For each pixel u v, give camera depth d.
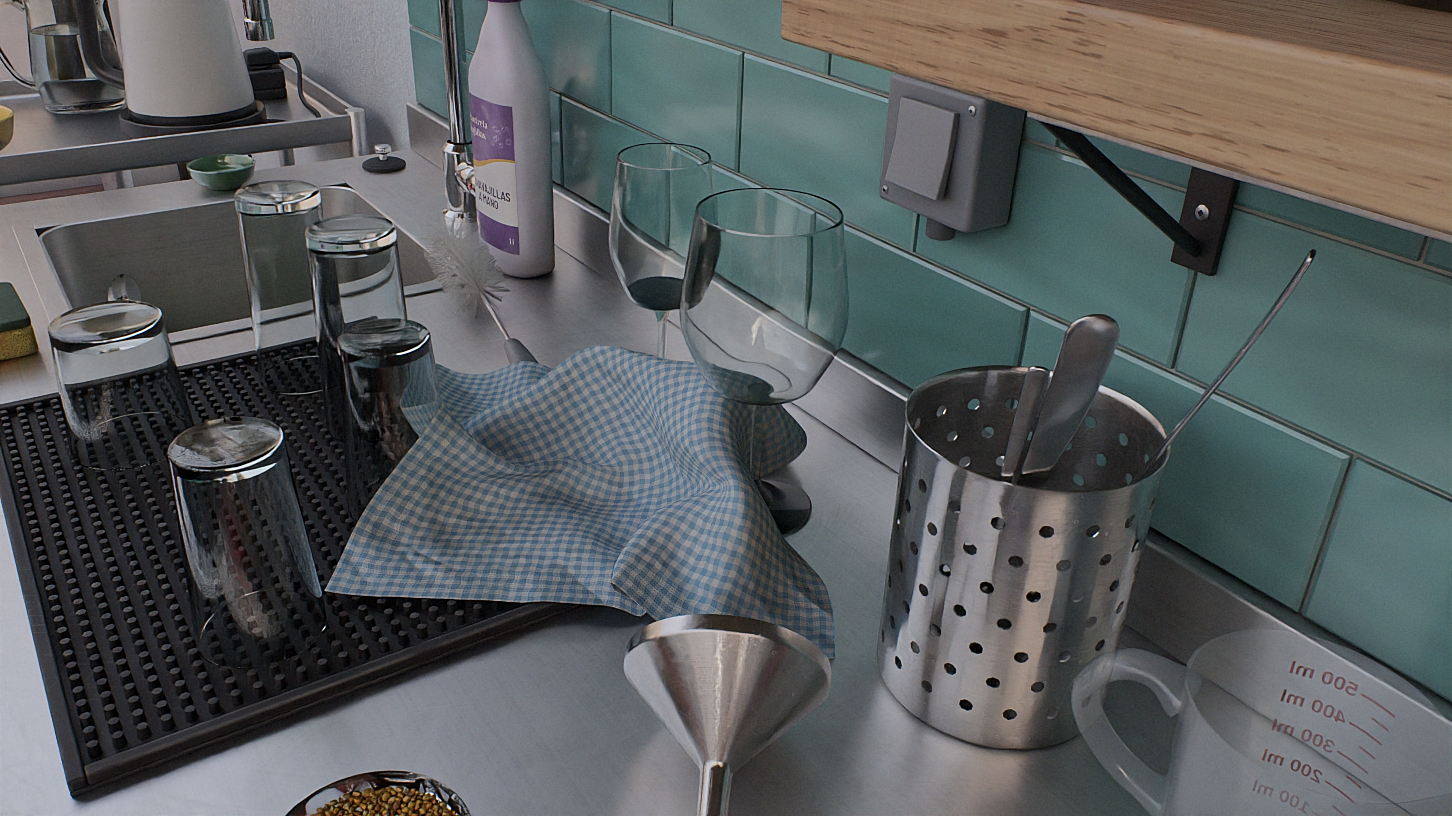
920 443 0.538
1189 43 0.307
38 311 1.005
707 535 0.666
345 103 1.578
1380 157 0.274
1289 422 0.560
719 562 0.651
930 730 0.586
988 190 0.651
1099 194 0.619
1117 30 0.325
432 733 0.574
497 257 1.107
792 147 0.832
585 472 0.759
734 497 0.663
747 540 0.655
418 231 1.204
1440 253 0.483
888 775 0.558
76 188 4.085
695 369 0.742
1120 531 0.521
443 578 0.668
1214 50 0.302
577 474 0.759
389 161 1.402
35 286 1.049
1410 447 0.513
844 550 0.723
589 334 0.997
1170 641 0.640
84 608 0.645
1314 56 0.281
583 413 0.795
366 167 1.391
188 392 0.864
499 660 0.623
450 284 1.017
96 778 0.534
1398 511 0.524
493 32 1.016
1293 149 0.291
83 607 0.644
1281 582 0.583
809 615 0.663
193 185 1.324
